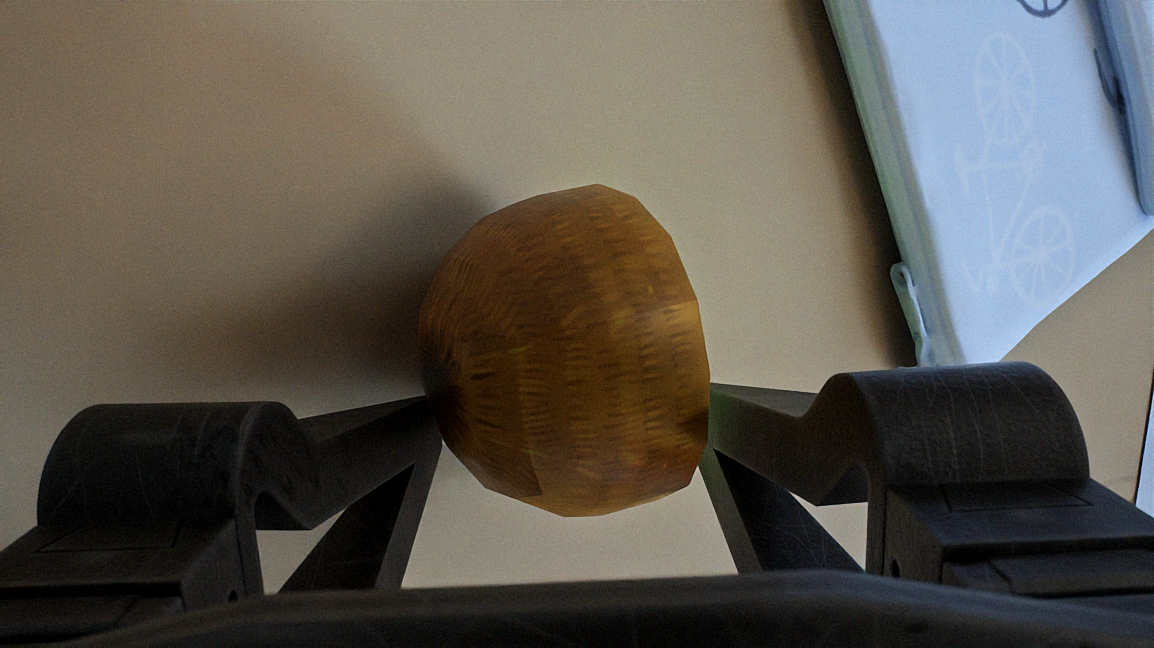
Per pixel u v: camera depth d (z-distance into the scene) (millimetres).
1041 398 82
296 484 94
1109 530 69
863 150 210
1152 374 284
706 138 188
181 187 141
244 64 143
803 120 200
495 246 130
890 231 218
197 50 139
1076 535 68
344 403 159
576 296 121
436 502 170
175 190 140
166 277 142
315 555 124
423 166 159
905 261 212
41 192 132
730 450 129
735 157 192
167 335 143
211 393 148
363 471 115
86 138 134
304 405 155
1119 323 271
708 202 190
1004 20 214
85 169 134
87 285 136
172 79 138
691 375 125
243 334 149
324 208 152
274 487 89
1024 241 224
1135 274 272
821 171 204
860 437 84
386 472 125
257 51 143
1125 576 63
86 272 136
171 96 138
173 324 143
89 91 133
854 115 207
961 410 81
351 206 154
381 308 159
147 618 65
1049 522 71
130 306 140
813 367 212
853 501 96
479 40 161
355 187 154
